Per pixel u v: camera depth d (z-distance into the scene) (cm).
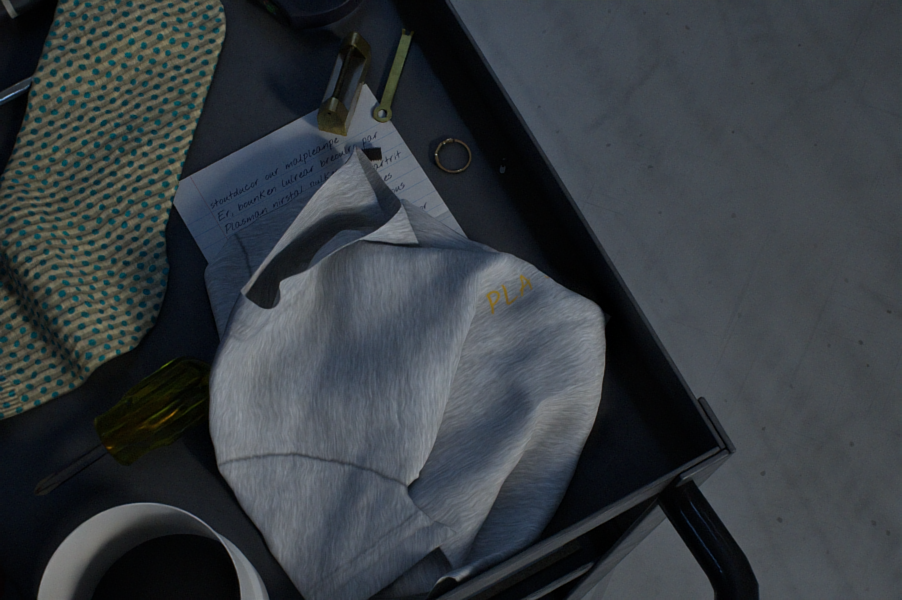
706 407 67.1
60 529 68.7
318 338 70.9
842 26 174.2
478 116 76.4
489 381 69.3
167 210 73.9
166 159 74.5
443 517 66.9
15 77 76.7
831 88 171.4
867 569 152.1
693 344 160.3
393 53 77.5
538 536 67.2
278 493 69.0
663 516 82.0
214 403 67.9
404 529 66.9
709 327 161.0
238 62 77.2
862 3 175.4
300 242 72.5
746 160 168.0
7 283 72.2
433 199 74.6
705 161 167.8
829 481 155.3
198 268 73.2
